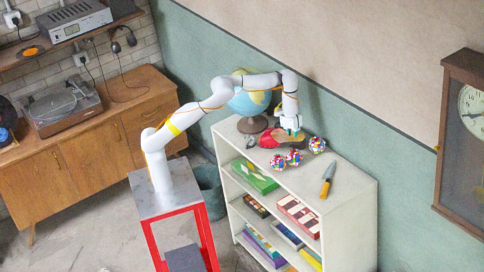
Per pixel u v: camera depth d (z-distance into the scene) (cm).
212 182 411.9
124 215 420.2
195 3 359.4
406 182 260.8
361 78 255.3
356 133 276.6
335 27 255.0
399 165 259.7
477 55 194.4
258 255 364.1
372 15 232.1
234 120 331.6
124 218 417.7
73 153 388.1
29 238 406.3
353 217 280.5
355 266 301.2
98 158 400.6
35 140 378.9
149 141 277.4
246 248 370.6
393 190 271.7
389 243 294.2
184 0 370.7
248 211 354.5
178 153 447.3
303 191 279.1
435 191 228.0
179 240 393.9
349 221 280.2
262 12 299.5
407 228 275.5
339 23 251.5
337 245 283.6
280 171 292.5
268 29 301.8
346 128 281.7
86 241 404.9
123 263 384.5
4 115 374.7
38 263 394.7
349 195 272.9
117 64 429.8
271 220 346.1
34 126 375.2
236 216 372.9
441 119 208.0
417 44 218.6
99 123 387.5
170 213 288.0
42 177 383.3
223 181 352.8
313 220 295.1
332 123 290.0
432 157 239.0
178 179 302.9
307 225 293.0
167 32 417.2
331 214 269.6
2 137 370.8
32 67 395.7
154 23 430.6
